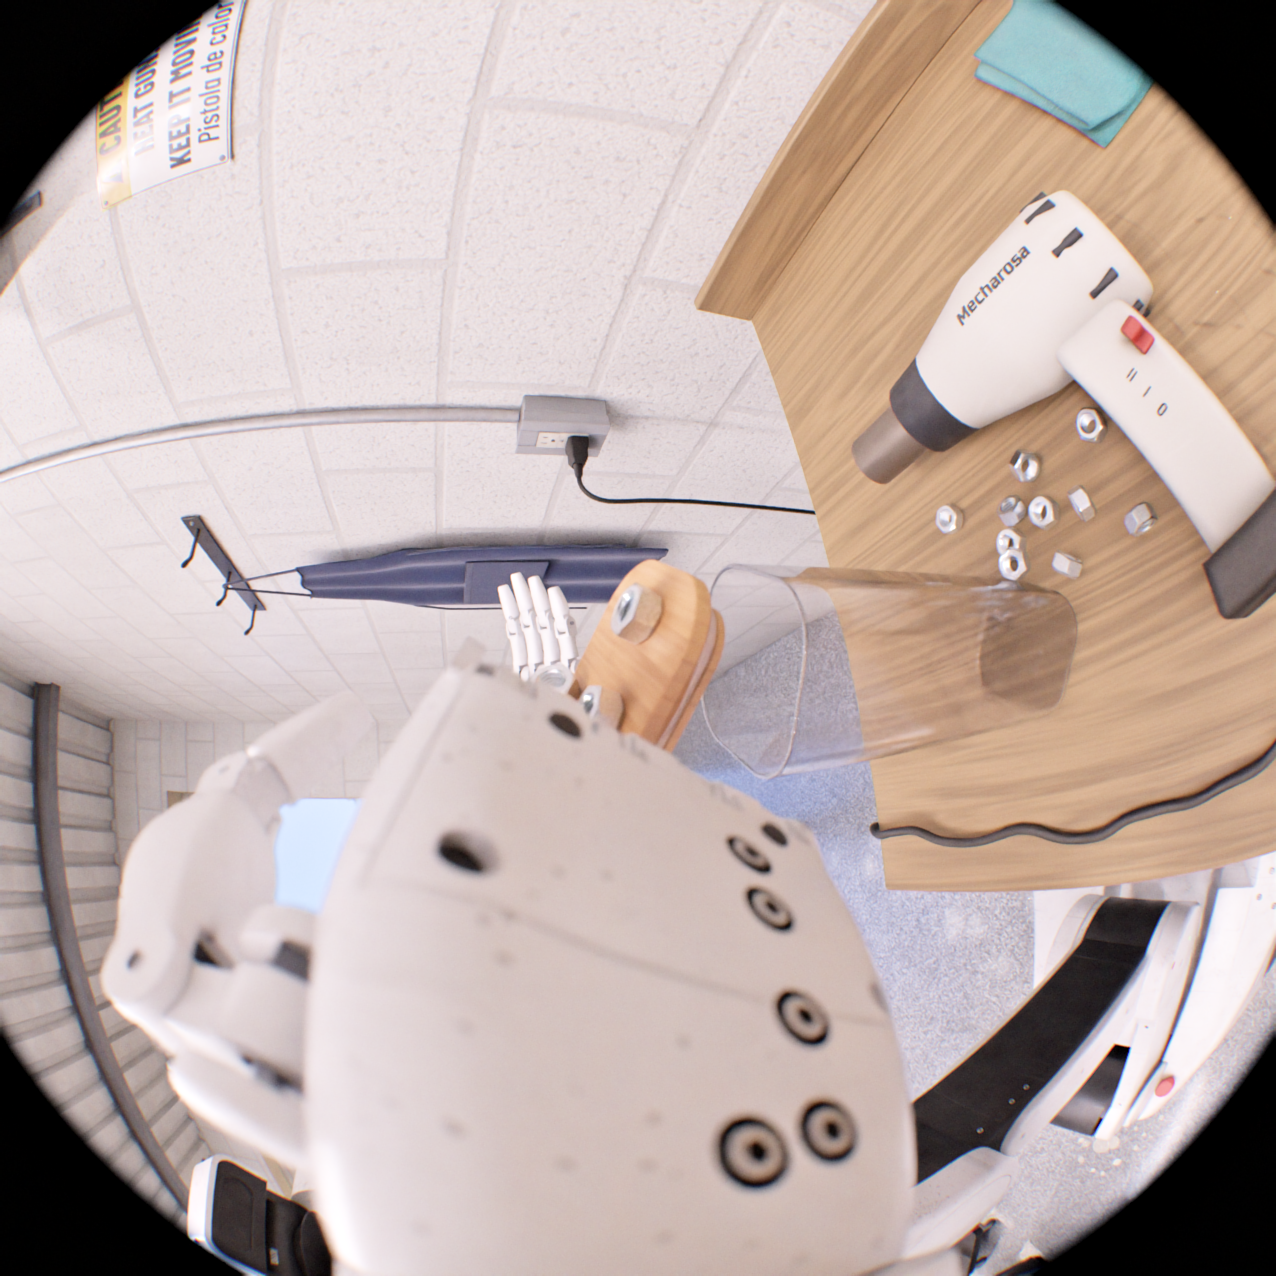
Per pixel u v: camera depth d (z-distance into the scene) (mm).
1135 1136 341
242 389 561
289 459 730
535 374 681
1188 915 311
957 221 279
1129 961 336
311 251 408
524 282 529
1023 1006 384
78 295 274
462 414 708
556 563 1163
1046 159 179
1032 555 282
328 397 631
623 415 791
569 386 714
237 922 52
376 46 202
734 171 408
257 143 251
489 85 283
